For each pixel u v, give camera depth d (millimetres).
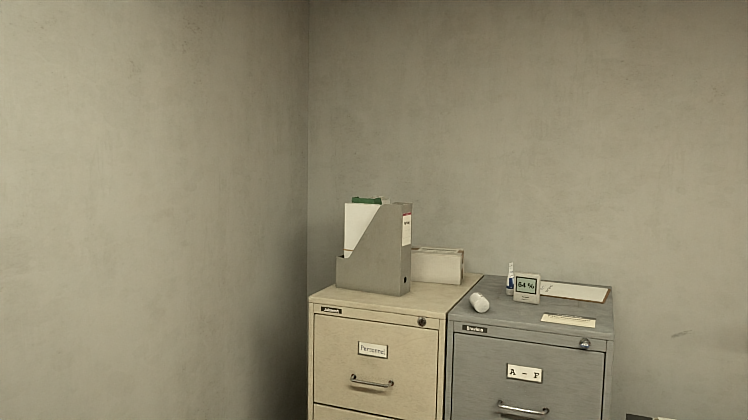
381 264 1985
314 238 2642
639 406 2193
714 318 2076
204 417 2017
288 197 2477
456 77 2344
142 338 1720
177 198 1829
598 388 1633
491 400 1750
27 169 1347
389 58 2441
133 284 1675
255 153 2224
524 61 2242
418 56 2394
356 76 2502
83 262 1508
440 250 2237
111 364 1614
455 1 2320
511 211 2308
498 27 2267
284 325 2503
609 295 2037
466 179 2363
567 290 2083
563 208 2234
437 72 2371
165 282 1798
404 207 1953
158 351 1786
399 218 1940
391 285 1973
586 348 1637
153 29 1694
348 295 1969
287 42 2401
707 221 2059
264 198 2301
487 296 1991
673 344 2133
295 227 2547
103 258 1568
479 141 2331
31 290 1373
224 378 2115
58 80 1411
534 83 2235
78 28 1456
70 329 1481
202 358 1989
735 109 2000
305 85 2563
